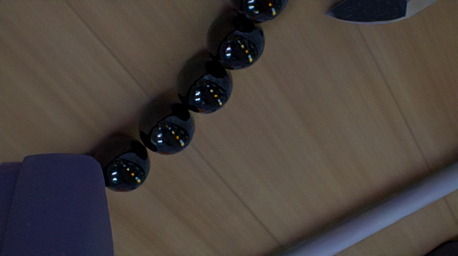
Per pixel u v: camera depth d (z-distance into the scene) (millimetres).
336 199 333
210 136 282
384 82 303
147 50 249
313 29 272
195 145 281
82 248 121
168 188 288
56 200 124
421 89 314
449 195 367
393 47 294
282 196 317
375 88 303
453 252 384
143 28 243
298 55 276
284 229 330
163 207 293
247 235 322
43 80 239
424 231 376
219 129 281
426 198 342
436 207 368
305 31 271
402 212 340
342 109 302
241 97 277
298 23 268
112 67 247
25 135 248
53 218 122
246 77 272
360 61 291
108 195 278
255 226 321
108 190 276
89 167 131
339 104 300
